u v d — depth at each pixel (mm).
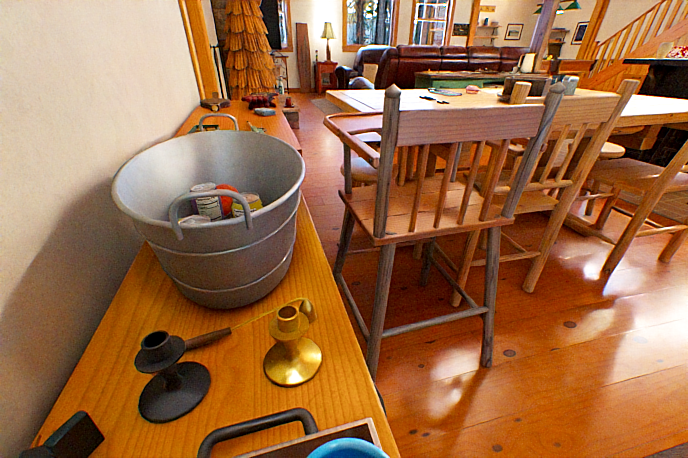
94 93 667
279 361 466
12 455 380
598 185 2146
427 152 703
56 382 457
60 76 562
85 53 658
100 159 651
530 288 1496
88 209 584
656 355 1222
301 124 4635
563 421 994
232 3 2862
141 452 373
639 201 2468
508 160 2542
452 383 1093
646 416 1019
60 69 566
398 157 1879
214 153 868
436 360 1173
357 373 465
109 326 533
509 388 1082
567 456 911
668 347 1257
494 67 4066
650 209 1448
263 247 512
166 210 725
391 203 970
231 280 514
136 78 917
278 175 819
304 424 370
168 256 486
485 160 3313
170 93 1262
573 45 9805
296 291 618
